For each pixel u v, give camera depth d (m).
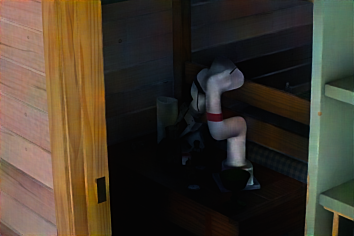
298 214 3.617
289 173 3.951
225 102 4.657
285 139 3.833
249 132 4.012
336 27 1.265
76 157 2.429
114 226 4.125
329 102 1.299
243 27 4.602
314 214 1.348
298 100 3.714
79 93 2.380
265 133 3.928
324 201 1.335
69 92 2.358
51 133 2.429
